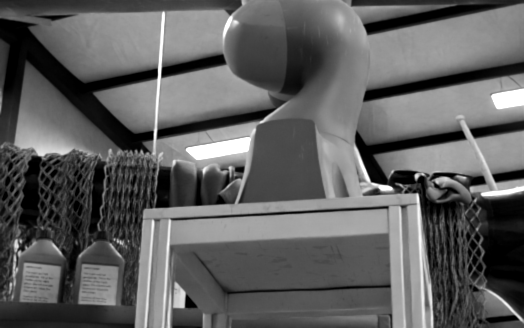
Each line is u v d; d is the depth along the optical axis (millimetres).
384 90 14444
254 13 1591
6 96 13133
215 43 13707
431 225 3871
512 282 3912
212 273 1570
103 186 3913
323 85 1538
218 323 1637
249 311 1637
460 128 15318
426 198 3928
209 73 14360
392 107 14844
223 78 14440
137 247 3763
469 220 3905
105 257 2159
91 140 15131
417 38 13316
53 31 13682
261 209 1332
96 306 2042
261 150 1430
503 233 3874
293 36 1565
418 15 12894
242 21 1590
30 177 3917
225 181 3938
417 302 1236
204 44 13740
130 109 15317
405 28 13165
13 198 3873
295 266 1530
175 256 1367
